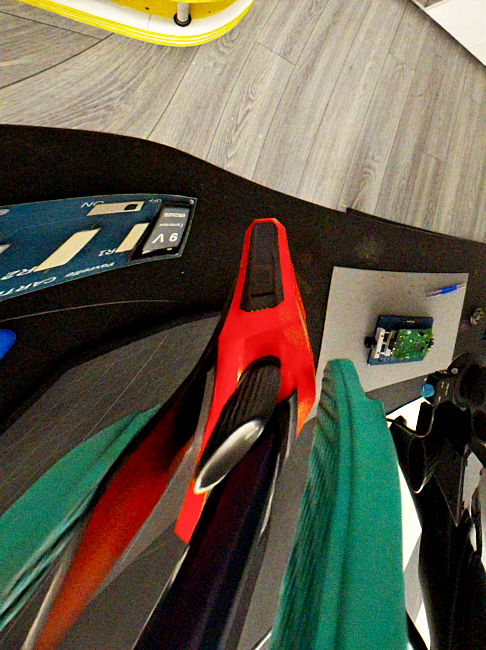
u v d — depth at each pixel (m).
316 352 0.363
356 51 1.340
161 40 0.641
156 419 0.072
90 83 0.604
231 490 0.071
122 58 0.638
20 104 0.561
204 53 0.809
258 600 0.316
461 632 0.276
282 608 0.061
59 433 0.222
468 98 1.943
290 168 1.045
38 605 0.231
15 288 0.209
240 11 0.780
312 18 1.175
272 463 0.074
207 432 0.078
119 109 0.626
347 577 0.051
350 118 1.285
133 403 0.238
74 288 0.225
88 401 0.227
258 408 0.068
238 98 0.910
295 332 0.091
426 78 1.673
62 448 0.224
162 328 0.244
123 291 0.237
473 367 0.379
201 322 0.262
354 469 0.060
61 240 0.216
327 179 1.164
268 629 0.325
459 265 0.657
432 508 0.311
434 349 0.553
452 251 0.646
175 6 0.607
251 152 0.930
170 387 0.249
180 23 0.611
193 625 0.062
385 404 0.432
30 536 0.061
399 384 0.465
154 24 0.575
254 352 0.078
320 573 0.053
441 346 0.571
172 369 0.249
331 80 1.229
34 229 0.211
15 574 0.058
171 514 0.259
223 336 0.079
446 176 1.713
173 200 0.258
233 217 0.321
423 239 0.586
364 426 0.069
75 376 0.222
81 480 0.065
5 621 0.066
